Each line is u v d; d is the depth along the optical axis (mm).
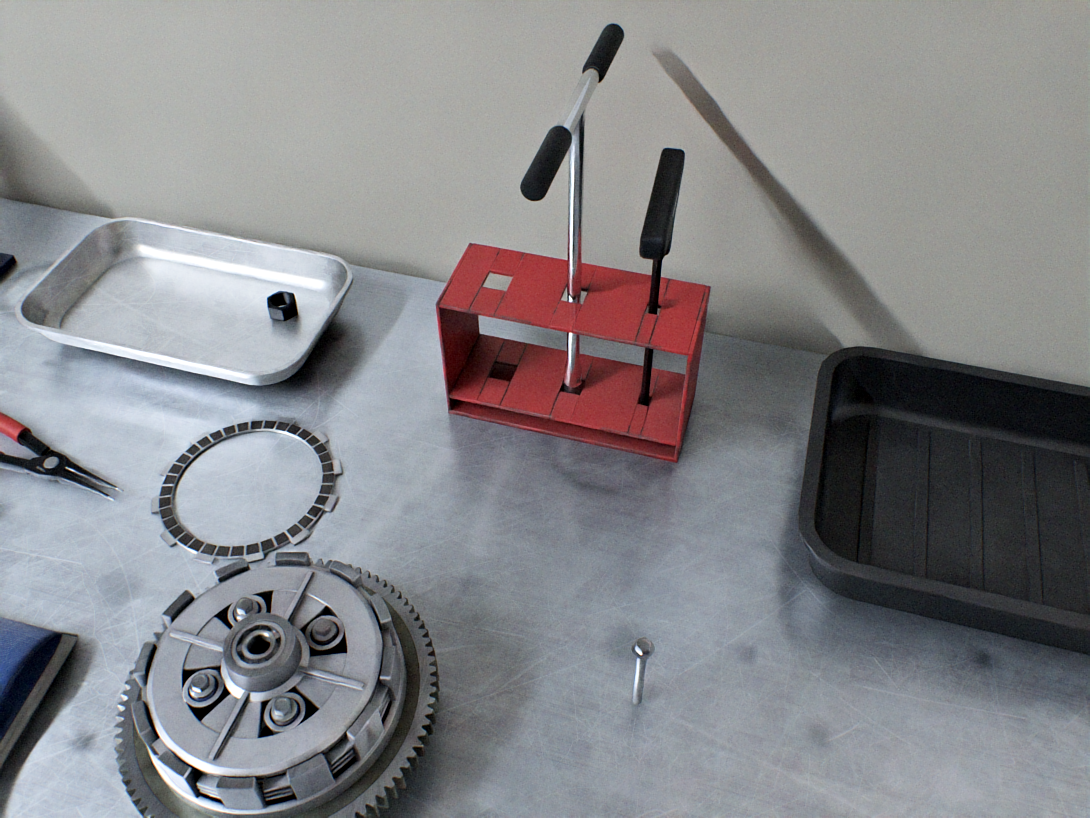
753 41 642
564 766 554
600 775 550
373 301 832
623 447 713
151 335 784
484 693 585
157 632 568
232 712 495
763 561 649
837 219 717
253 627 514
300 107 784
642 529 668
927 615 612
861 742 563
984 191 670
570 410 716
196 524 671
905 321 763
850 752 559
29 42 816
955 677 591
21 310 766
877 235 717
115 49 796
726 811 537
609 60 597
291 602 543
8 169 933
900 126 654
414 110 755
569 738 565
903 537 658
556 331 805
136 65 801
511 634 612
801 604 627
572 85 702
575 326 647
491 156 764
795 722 572
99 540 662
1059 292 708
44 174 923
